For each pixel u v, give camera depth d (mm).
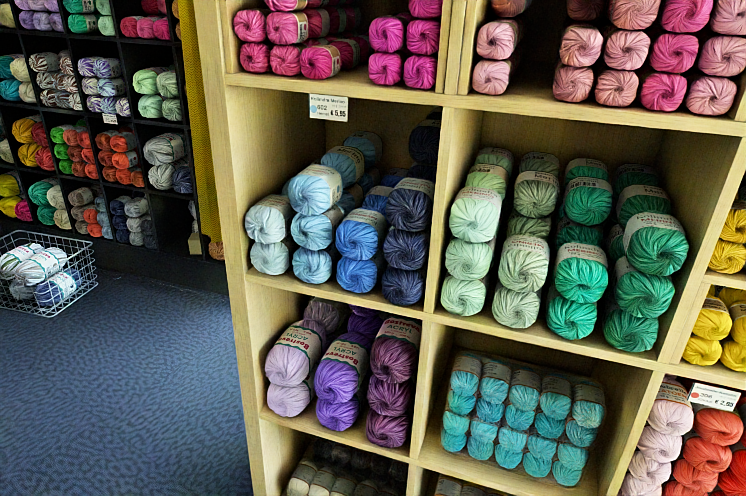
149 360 1814
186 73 979
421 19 671
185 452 1473
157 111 1891
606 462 929
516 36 665
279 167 990
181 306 2109
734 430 756
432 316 841
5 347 1854
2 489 1353
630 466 857
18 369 1755
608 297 797
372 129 1135
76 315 2035
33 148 2197
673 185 830
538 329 809
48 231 2361
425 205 767
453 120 690
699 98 592
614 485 875
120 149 2013
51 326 1969
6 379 1712
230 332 1967
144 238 2178
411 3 652
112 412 1598
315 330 1103
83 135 2033
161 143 1958
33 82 1998
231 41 749
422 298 878
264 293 1024
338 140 1174
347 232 818
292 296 1161
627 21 585
